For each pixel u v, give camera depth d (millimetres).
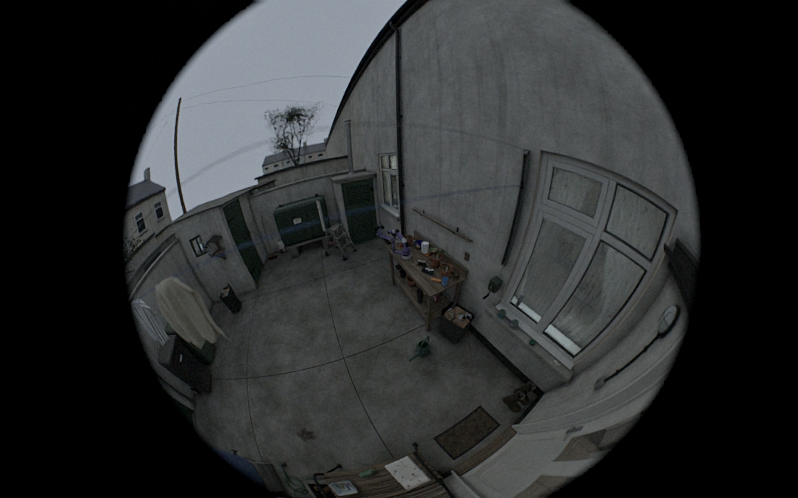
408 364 1769
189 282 1241
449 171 1744
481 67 835
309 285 3004
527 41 353
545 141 766
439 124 1601
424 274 2077
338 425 951
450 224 2007
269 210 3535
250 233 3020
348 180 3570
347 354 1846
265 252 3801
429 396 1376
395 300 2761
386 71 2043
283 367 1446
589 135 462
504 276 1459
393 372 1667
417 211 2524
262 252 3584
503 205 1286
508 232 1314
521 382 1309
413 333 2193
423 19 798
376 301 2737
